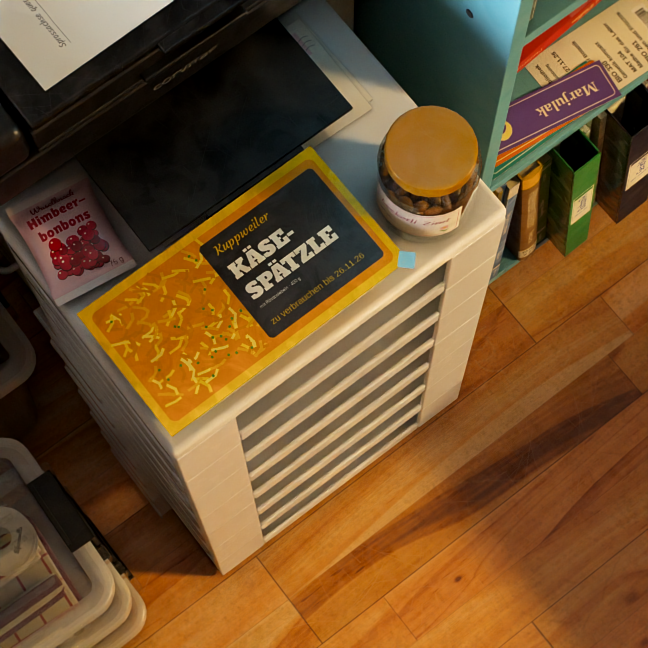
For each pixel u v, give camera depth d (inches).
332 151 55.01
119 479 76.19
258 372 50.64
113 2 48.88
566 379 77.62
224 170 52.82
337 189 52.53
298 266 51.70
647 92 65.69
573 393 77.39
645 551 74.99
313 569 74.81
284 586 74.57
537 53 56.98
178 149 53.06
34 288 58.58
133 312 51.25
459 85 56.99
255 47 54.22
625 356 77.96
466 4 51.97
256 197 52.46
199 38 49.82
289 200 52.42
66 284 53.08
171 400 50.33
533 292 79.01
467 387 77.52
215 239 52.01
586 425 76.90
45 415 77.19
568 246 75.17
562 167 65.59
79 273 53.12
